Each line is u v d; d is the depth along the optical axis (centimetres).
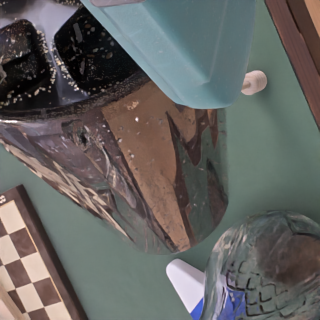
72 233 80.7
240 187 66.4
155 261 75.0
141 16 10.6
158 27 10.8
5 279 87.7
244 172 65.7
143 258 75.8
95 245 79.2
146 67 12.4
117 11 10.6
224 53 13.4
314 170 61.7
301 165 62.3
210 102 13.3
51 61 16.5
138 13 10.5
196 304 70.4
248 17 14.6
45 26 17.1
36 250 82.9
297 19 58.9
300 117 61.0
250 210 66.6
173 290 74.8
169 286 75.0
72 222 80.2
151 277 76.0
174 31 11.0
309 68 59.1
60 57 16.4
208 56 12.3
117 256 77.9
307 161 61.9
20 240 83.9
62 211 80.5
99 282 80.6
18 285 86.6
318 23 129.6
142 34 11.1
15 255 85.3
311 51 59.2
